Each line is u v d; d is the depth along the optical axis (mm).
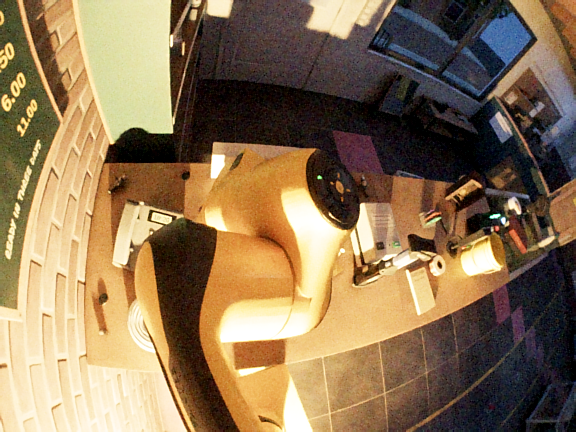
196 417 101
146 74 590
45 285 373
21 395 175
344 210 196
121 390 670
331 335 743
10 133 237
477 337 1987
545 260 3278
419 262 969
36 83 282
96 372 528
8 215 249
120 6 379
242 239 199
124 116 708
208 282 153
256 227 231
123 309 598
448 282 973
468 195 1133
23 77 235
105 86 578
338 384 1500
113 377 638
